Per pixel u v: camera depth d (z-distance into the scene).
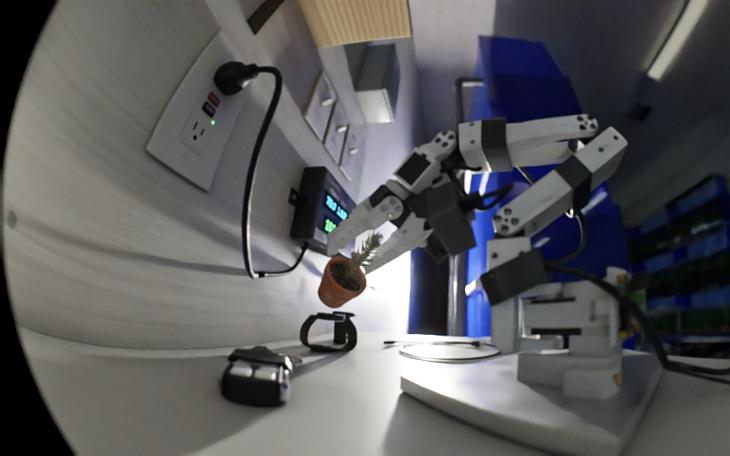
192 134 0.166
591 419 0.083
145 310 0.113
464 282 0.723
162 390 0.068
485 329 0.855
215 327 0.194
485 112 0.938
